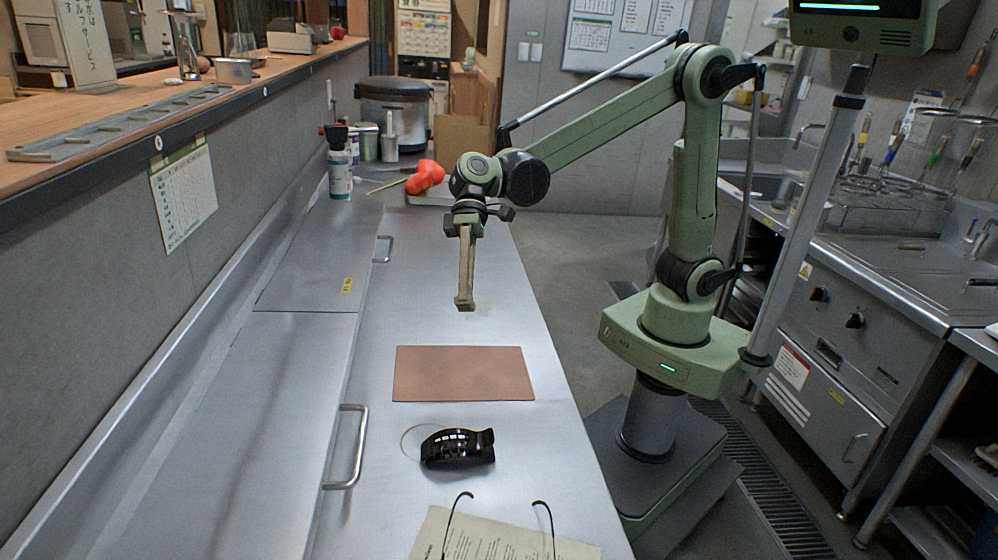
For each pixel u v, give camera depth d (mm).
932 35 894
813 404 1836
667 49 3919
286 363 907
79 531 604
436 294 1278
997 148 1929
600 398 2258
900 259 1768
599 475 802
